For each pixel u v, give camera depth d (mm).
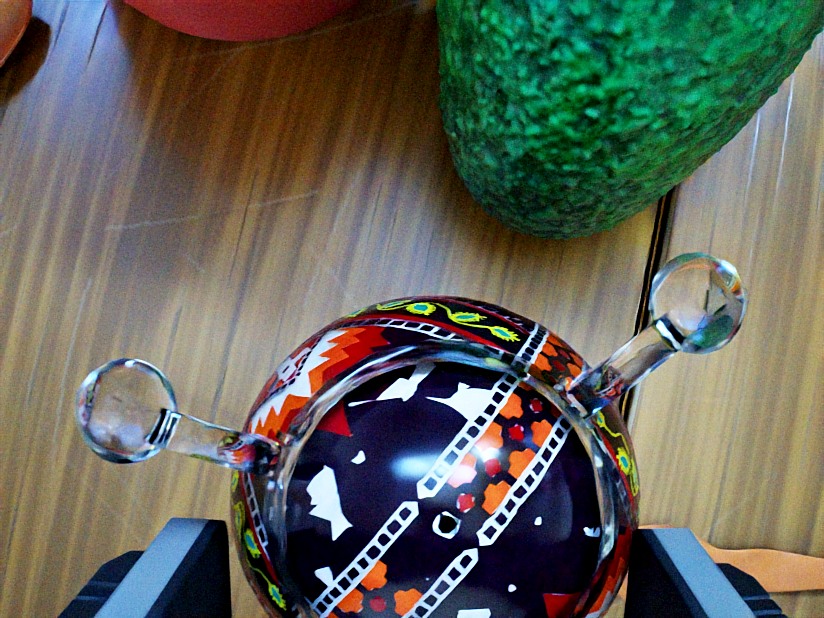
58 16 193
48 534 181
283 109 192
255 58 193
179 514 183
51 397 184
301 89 193
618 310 190
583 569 104
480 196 166
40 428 184
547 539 101
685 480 186
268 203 190
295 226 190
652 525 182
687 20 121
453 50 146
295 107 192
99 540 181
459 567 98
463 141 158
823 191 194
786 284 191
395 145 192
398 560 98
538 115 139
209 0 155
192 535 108
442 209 191
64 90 192
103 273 188
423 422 102
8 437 183
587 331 189
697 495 186
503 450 101
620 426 119
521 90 137
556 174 148
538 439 103
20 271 187
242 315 187
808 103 196
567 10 125
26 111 191
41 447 183
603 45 126
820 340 190
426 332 113
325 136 192
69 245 188
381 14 195
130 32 193
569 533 103
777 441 187
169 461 184
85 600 97
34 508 182
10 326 186
